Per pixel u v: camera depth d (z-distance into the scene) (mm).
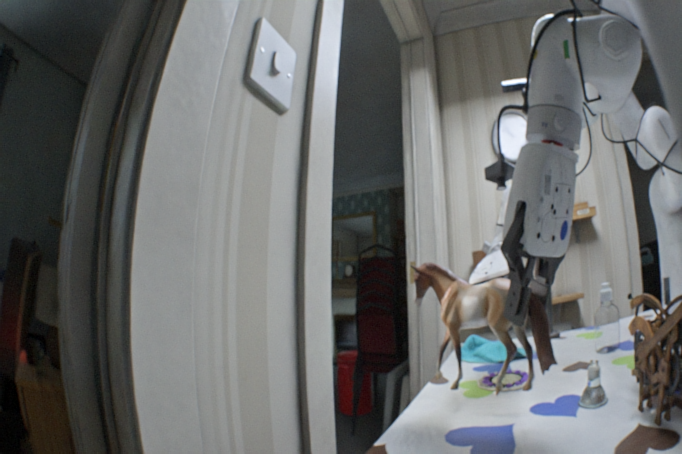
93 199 190
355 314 2130
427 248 1279
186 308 199
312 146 429
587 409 288
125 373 132
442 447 291
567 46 280
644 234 3391
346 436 1878
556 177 294
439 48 1928
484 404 404
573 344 633
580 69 272
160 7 237
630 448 167
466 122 1750
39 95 983
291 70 396
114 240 165
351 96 2760
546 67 299
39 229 1023
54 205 1252
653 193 516
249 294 294
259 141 336
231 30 289
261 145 339
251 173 319
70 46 1155
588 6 1573
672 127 423
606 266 1286
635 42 220
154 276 171
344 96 2752
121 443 125
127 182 167
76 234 162
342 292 4497
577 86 287
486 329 1464
